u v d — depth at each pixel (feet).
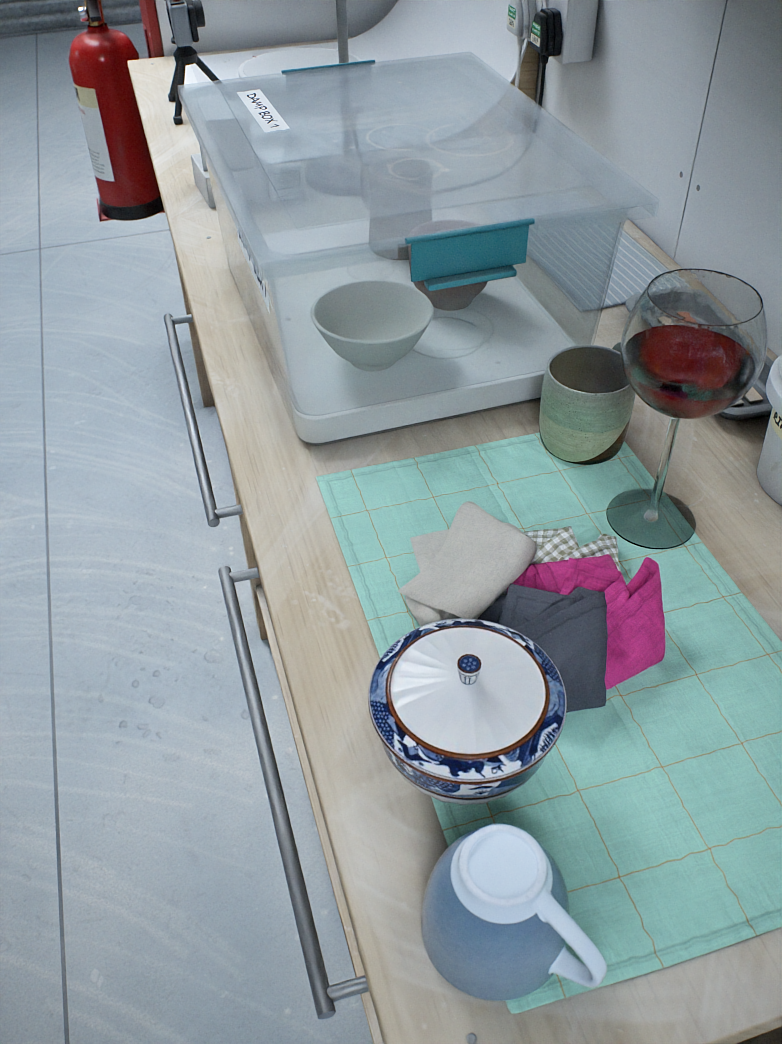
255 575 2.783
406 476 2.800
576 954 1.762
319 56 5.317
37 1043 4.027
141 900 4.506
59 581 6.084
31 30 15.330
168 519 6.513
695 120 3.465
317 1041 4.031
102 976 4.240
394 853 1.922
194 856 4.673
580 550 2.442
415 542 2.561
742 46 3.114
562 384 2.910
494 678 1.872
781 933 1.788
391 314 3.103
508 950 1.599
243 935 4.378
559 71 4.433
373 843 1.939
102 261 9.332
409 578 2.491
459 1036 1.661
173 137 4.837
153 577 6.103
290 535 2.623
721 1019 1.674
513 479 2.785
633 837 1.937
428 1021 1.680
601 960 1.612
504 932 1.588
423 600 2.360
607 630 2.226
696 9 3.312
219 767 5.051
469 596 2.277
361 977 1.919
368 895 1.856
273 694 5.406
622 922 1.806
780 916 1.808
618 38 3.861
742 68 3.140
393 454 2.883
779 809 1.979
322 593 2.460
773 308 3.256
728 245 3.433
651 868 1.887
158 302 8.716
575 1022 1.675
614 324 3.430
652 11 3.580
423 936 1.760
